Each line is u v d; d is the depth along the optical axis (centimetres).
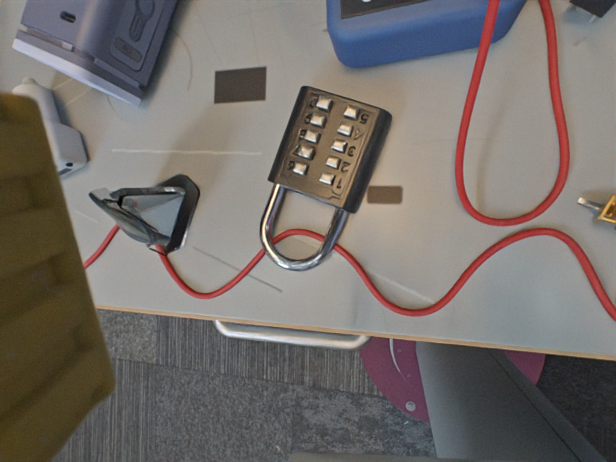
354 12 15.1
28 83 21.5
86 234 22.9
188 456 118.4
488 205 17.1
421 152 17.9
